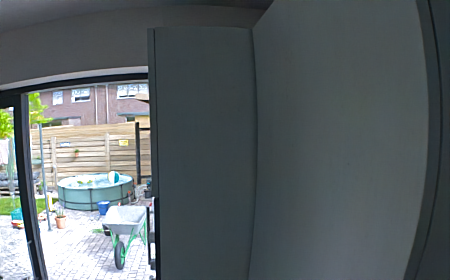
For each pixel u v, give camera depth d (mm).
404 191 172
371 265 218
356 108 245
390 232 191
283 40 442
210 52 686
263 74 611
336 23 247
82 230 5457
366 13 183
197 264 825
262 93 639
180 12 1262
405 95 158
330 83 297
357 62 225
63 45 1356
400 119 171
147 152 8088
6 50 1385
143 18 1288
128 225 4028
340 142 291
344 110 272
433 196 147
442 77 123
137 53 1337
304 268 400
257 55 641
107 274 3858
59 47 1360
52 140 8257
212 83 706
